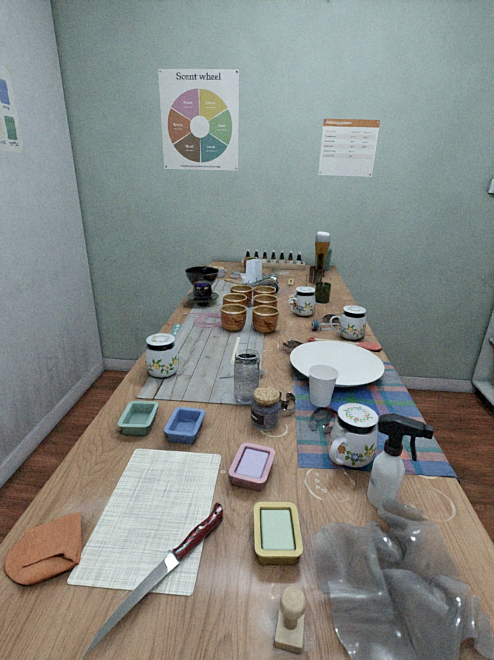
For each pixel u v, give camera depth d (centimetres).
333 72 204.6
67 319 235.8
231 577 56.6
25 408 199.6
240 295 157.4
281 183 228.8
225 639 49.2
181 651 47.8
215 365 116.6
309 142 218.9
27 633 49.2
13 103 178.3
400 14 192.7
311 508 68.6
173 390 102.9
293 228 238.7
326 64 203.4
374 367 113.6
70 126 225.1
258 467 73.8
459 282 244.3
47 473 191.9
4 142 173.9
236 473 72.3
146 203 239.5
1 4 167.6
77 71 213.5
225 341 133.0
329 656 47.7
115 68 211.5
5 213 177.1
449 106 206.7
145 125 221.8
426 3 190.2
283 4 194.6
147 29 203.2
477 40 194.5
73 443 213.0
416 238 235.5
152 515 66.1
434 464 79.6
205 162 227.2
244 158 224.8
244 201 234.5
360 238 238.1
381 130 213.7
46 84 202.3
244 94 211.8
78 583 55.0
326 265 230.2
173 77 211.1
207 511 67.2
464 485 192.2
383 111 210.0
